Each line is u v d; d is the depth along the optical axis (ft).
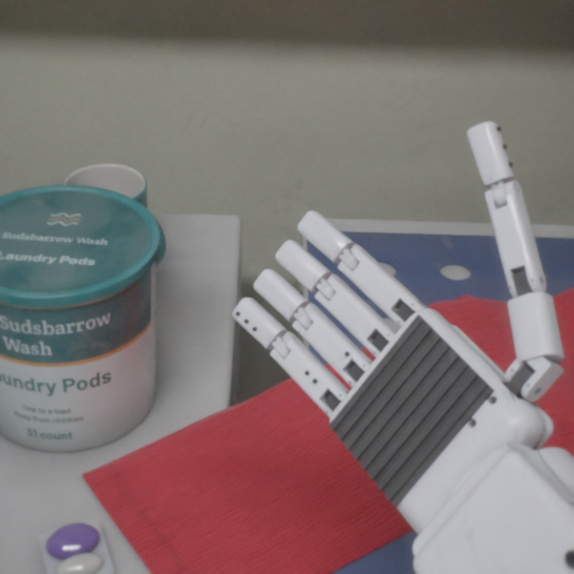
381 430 1.699
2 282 2.547
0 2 3.898
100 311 2.589
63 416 2.746
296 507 2.674
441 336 1.692
